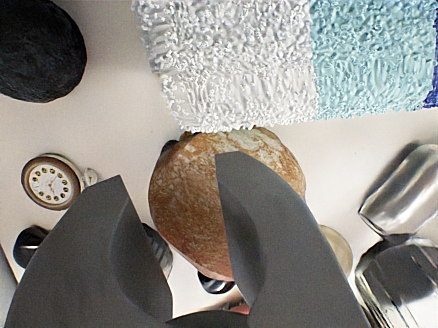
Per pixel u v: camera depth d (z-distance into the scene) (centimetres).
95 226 8.4
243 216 8.9
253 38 9.7
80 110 21.3
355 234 23.7
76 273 6.9
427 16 9.5
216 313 6.9
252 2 9.4
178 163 16.4
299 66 9.9
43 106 21.3
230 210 10.0
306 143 21.3
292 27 9.6
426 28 9.6
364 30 9.6
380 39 9.7
